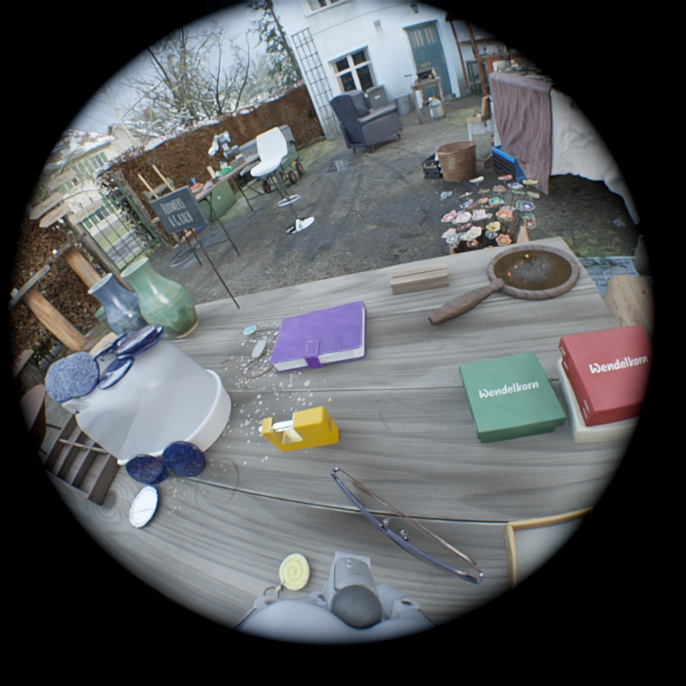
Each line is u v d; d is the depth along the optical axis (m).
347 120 4.608
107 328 3.239
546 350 0.301
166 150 5.115
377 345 0.404
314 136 8.206
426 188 2.715
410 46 6.208
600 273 0.685
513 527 0.184
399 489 0.258
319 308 0.525
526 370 0.259
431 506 0.237
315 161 6.031
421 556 0.167
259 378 0.444
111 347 0.340
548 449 0.231
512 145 2.020
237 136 7.212
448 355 0.348
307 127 8.103
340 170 4.540
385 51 6.313
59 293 3.257
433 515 0.231
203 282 3.044
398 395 0.334
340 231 2.683
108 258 3.885
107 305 0.599
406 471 0.268
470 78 6.102
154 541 0.295
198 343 0.594
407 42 6.151
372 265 2.026
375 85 7.058
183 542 0.285
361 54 6.593
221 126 6.983
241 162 3.619
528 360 0.266
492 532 0.204
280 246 2.972
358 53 6.589
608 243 1.333
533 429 0.229
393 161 3.848
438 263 0.453
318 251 2.535
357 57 6.662
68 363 0.315
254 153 6.431
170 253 4.749
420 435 0.289
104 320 2.917
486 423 0.239
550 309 0.337
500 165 2.272
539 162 1.570
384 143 4.976
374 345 0.406
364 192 3.275
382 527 0.193
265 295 0.641
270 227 3.600
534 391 0.242
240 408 0.411
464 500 0.230
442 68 6.411
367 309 0.472
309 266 2.382
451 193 2.437
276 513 0.281
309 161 6.318
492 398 0.253
